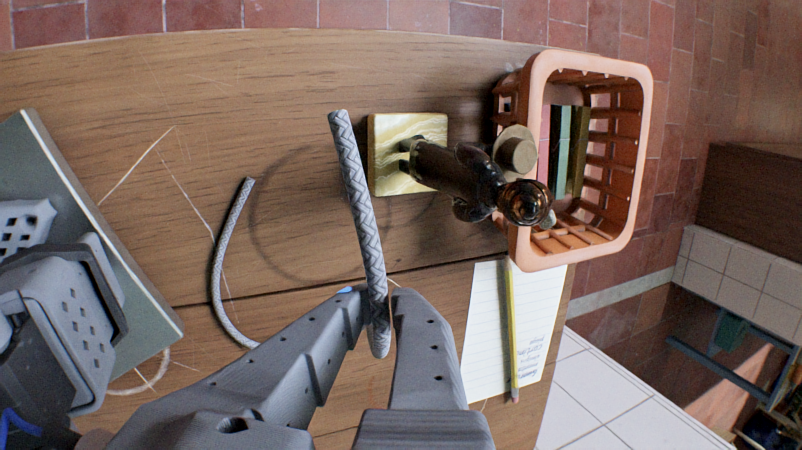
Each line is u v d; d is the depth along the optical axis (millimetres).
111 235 203
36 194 172
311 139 243
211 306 248
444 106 270
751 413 4106
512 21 1103
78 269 138
